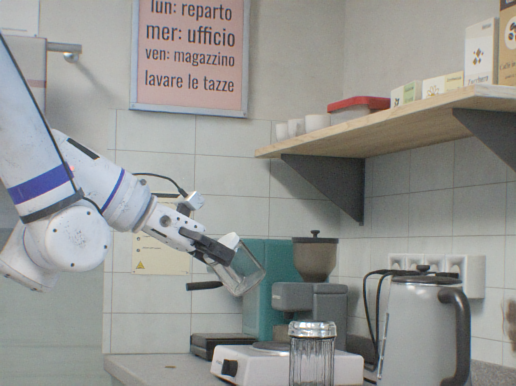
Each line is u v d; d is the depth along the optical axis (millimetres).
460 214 2002
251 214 2516
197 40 2454
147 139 2427
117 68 2402
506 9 1603
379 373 1616
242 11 2492
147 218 1656
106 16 2393
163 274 2440
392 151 2285
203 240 1649
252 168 2517
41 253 1468
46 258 1460
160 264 2437
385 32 2362
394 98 1992
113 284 2401
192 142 2464
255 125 2519
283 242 2326
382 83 2371
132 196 1636
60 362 2361
